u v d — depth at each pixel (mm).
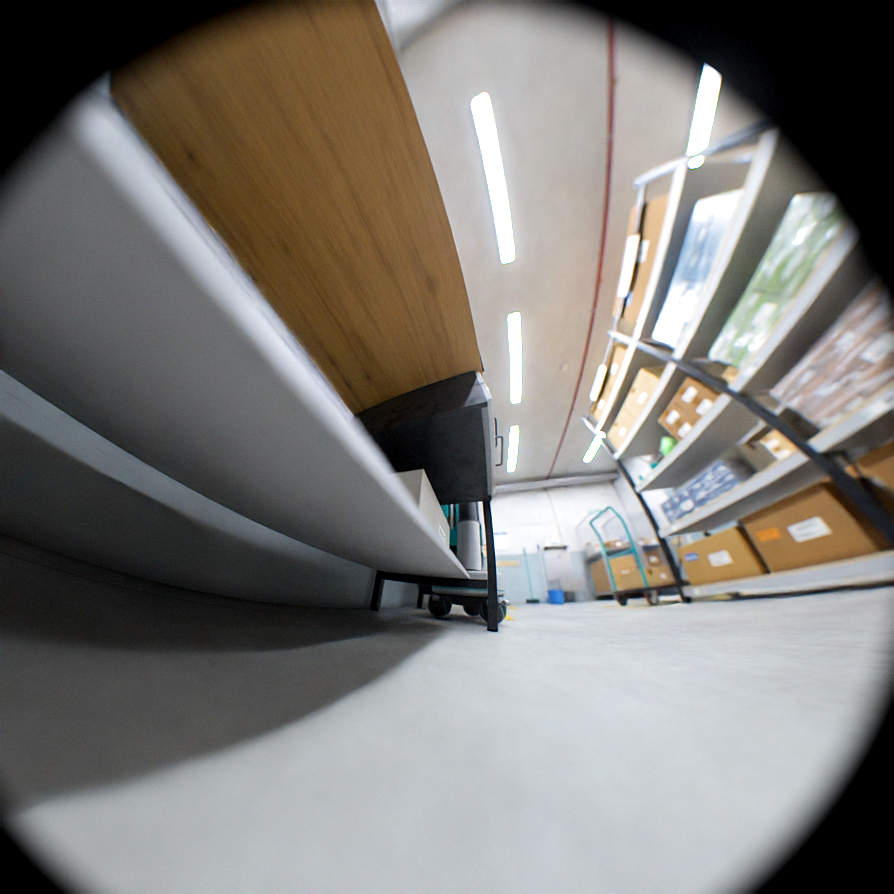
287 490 162
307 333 458
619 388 975
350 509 179
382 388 647
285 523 295
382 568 709
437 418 470
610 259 611
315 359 546
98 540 111
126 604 92
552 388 1990
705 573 422
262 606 348
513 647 339
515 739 79
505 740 80
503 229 717
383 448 610
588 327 1201
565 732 74
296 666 159
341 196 151
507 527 3919
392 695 146
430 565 444
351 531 256
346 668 190
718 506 367
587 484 3414
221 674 94
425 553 317
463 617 886
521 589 3084
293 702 100
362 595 792
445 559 346
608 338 1195
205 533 290
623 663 158
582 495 3366
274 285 312
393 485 140
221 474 153
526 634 464
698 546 485
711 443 425
